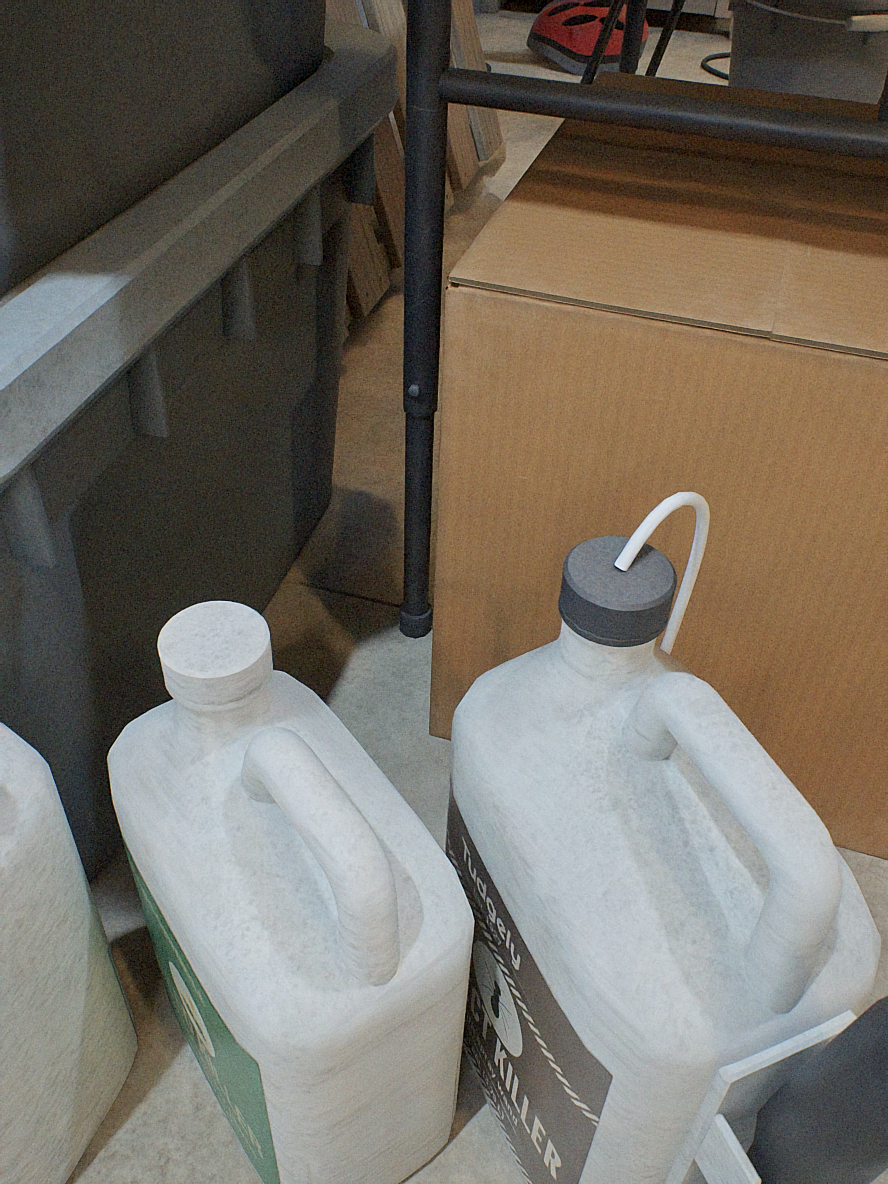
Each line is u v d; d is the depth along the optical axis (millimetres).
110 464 533
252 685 432
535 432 577
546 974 425
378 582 899
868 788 667
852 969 393
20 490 436
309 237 691
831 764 664
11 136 439
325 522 959
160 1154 552
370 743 766
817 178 661
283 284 712
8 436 400
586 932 393
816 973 387
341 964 404
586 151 681
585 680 436
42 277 452
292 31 664
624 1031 379
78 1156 539
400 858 435
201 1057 547
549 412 566
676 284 538
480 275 538
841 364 500
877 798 670
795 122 534
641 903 393
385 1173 517
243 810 434
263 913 411
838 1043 329
